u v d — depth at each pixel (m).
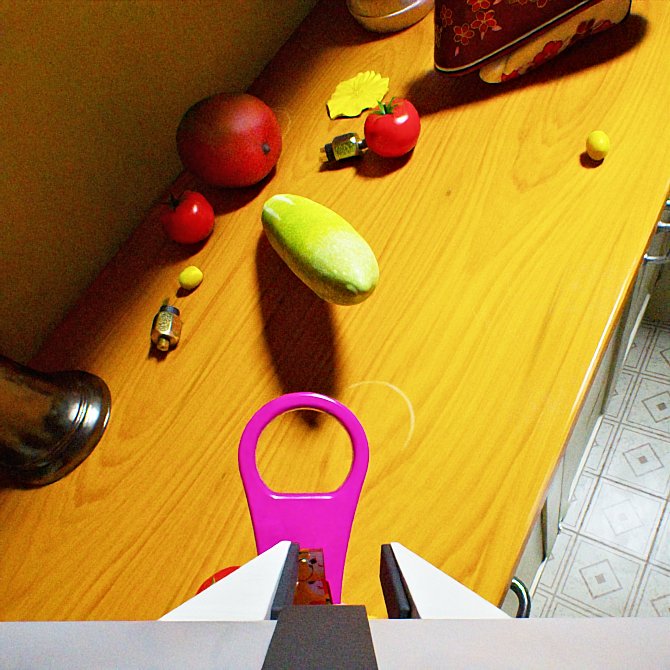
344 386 0.403
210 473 0.402
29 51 0.451
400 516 0.342
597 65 0.486
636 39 0.487
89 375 0.474
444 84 0.540
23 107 0.460
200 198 0.506
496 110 0.498
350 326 0.429
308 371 0.420
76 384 0.454
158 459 0.423
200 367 0.456
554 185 0.434
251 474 0.105
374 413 0.384
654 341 1.260
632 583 1.042
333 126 0.563
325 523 0.108
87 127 0.510
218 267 0.511
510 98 0.500
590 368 0.352
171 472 0.413
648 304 1.177
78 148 0.510
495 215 0.438
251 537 0.367
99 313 0.532
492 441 0.348
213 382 0.444
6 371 0.397
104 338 0.512
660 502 1.095
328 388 0.406
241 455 0.105
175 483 0.407
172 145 0.594
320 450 0.383
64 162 0.503
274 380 0.426
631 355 1.261
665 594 1.017
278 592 0.079
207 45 0.591
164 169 0.595
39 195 0.493
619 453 1.164
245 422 0.415
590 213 0.410
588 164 0.434
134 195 0.574
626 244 0.388
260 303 0.471
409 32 0.604
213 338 0.468
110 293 0.542
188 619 0.064
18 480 0.443
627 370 1.247
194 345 0.471
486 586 0.308
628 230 0.393
